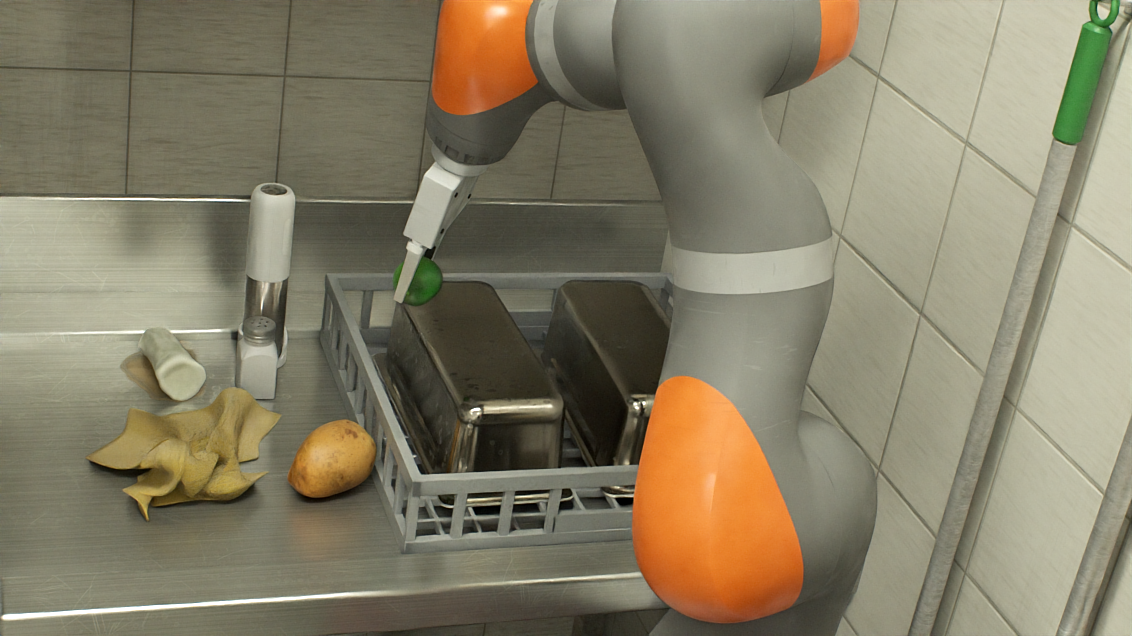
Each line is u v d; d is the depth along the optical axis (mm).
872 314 1919
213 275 2264
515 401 1887
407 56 2223
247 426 1994
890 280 1880
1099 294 1531
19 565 1693
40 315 2135
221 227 2235
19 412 1949
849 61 1960
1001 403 1680
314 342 2218
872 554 1925
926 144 1806
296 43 2164
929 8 1795
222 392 2009
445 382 1921
